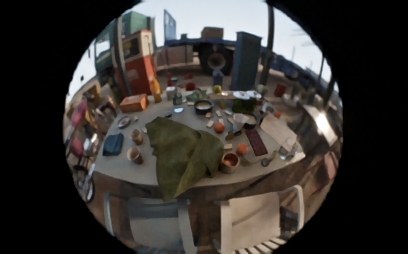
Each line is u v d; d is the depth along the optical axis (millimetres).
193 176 339
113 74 2462
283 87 2289
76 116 466
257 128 545
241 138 496
